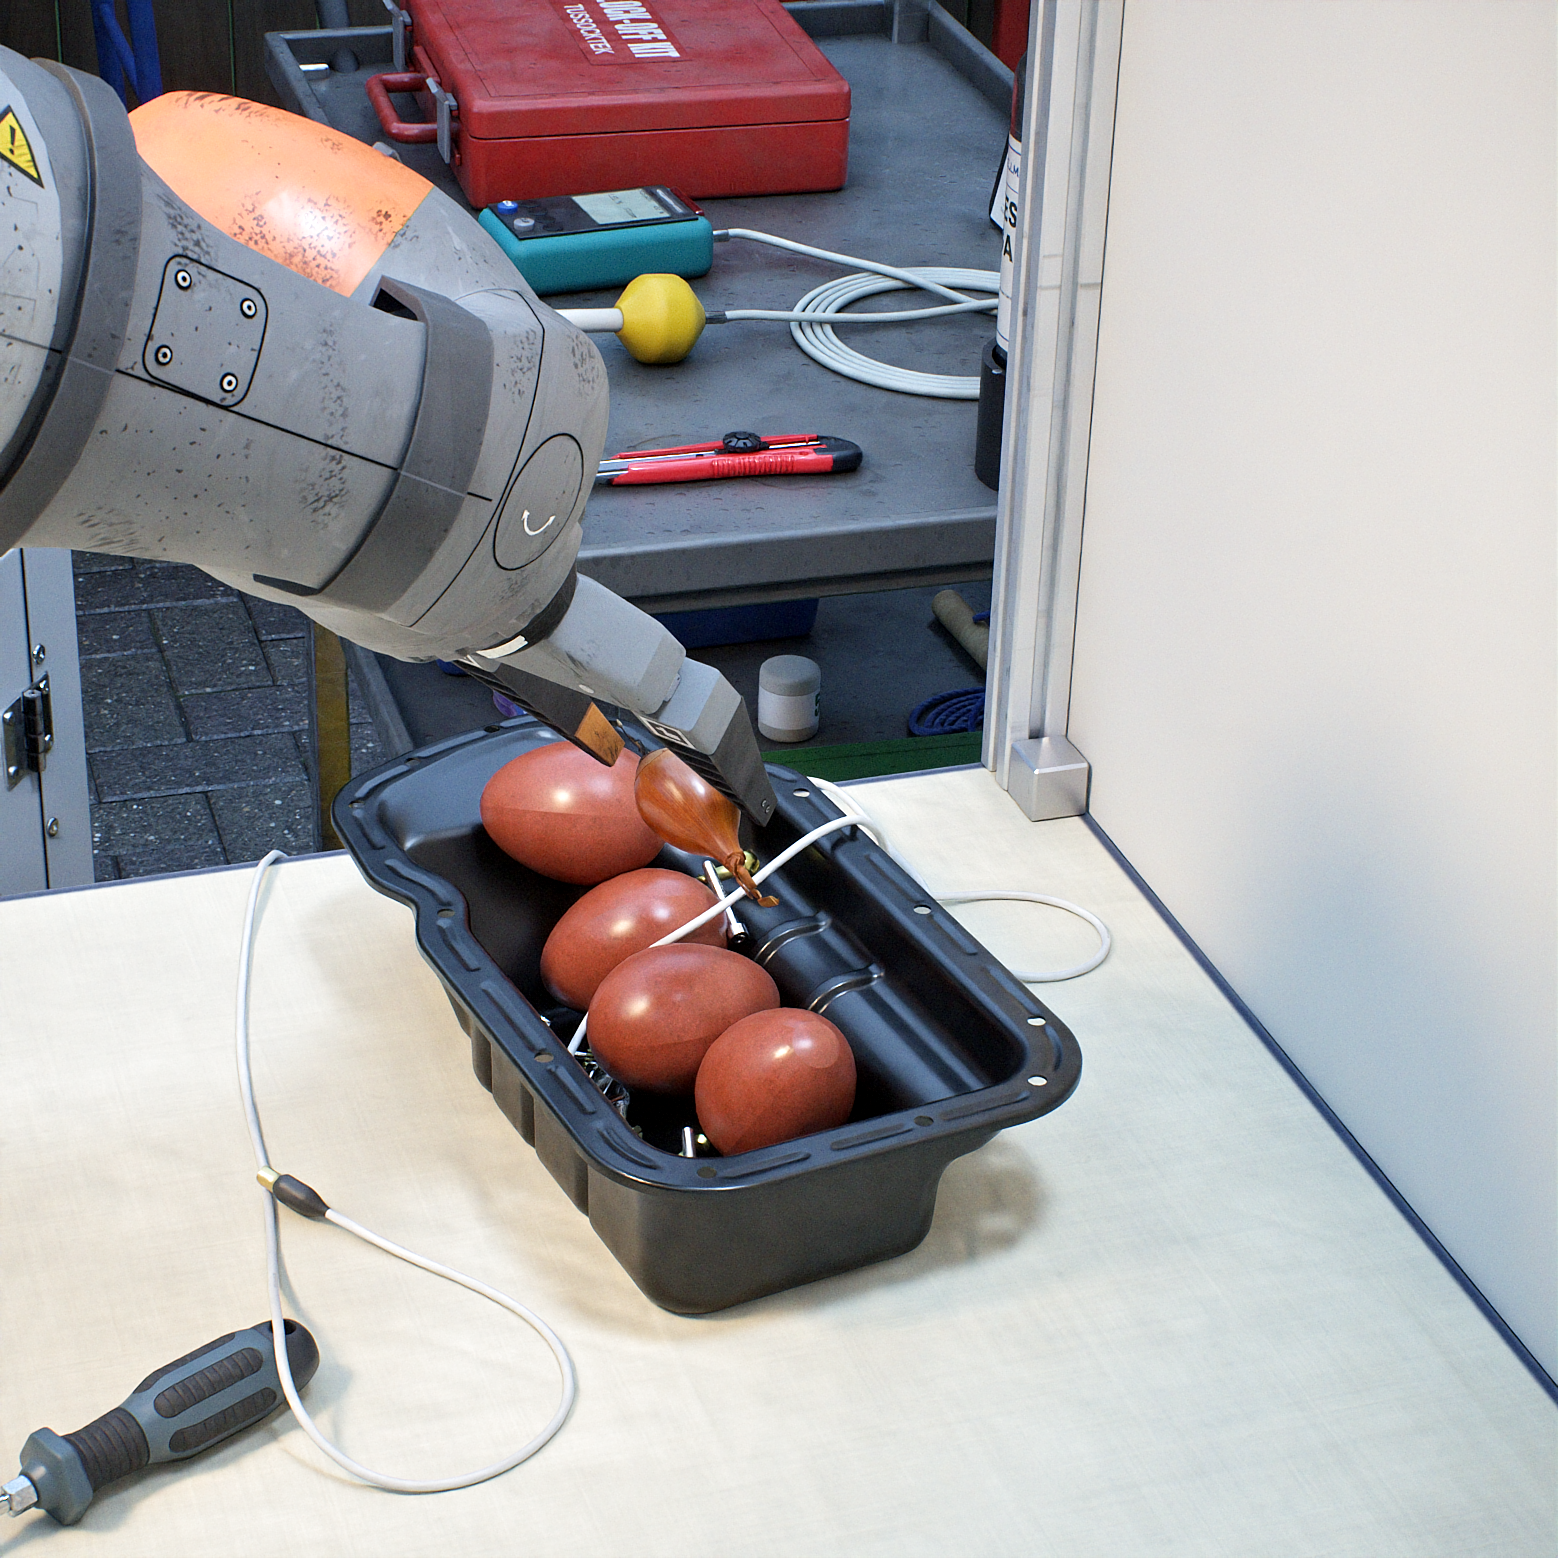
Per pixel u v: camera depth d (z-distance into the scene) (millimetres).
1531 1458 1251
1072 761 1625
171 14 4295
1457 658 1285
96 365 893
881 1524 1211
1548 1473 1244
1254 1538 1210
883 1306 1315
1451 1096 1334
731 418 2112
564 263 2258
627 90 2396
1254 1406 1271
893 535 1935
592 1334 1296
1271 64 1365
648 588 1909
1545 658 1226
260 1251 1333
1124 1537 1209
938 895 1556
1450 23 1232
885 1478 1231
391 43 2664
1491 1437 1260
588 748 1366
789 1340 1296
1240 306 1418
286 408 944
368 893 1559
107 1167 1377
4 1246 1331
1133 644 1564
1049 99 1497
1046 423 1568
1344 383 1342
